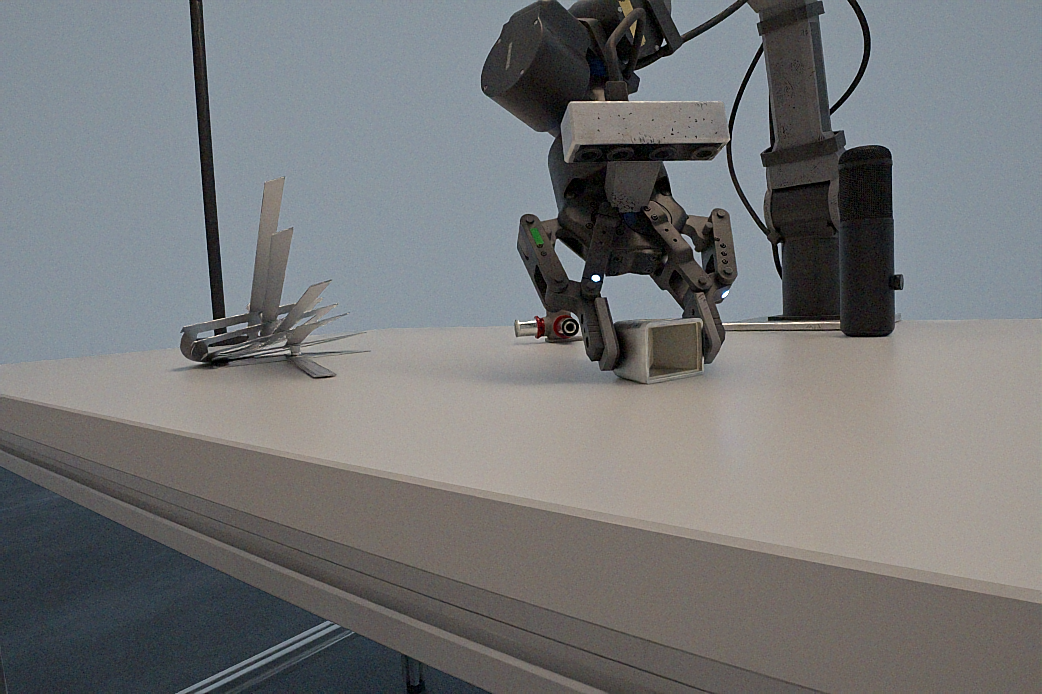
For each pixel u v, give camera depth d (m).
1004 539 0.118
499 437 0.231
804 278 0.693
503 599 0.180
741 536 0.128
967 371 0.326
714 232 0.406
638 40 0.443
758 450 0.194
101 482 0.390
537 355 0.538
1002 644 0.100
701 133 0.357
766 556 0.123
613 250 0.393
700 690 0.147
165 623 1.634
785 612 0.121
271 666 1.039
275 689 1.329
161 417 0.313
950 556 0.112
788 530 0.129
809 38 0.648
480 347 0.658
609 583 0.146
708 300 0.382
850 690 0.115
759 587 0.124
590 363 0.457
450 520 0.175
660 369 0.376
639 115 0.354
